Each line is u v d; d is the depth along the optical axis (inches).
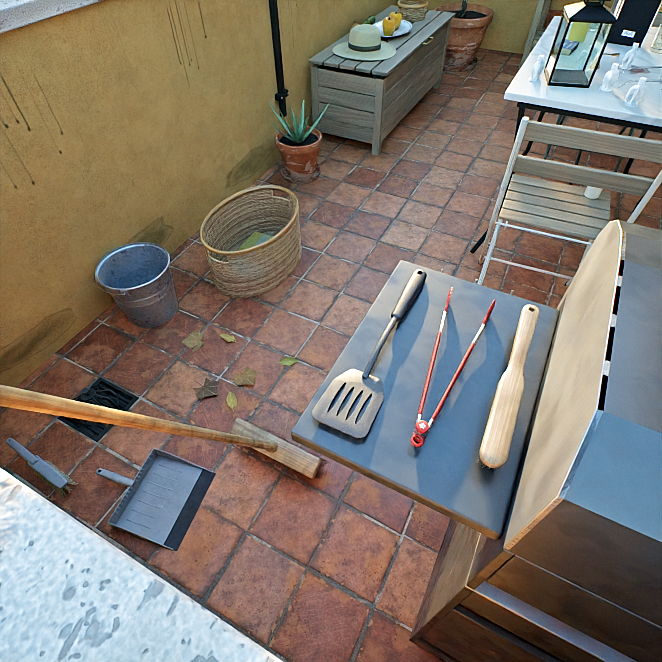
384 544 50.06
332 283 78.40
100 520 52.36
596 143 46.80
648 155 45.69
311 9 97.34
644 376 13.48
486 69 143.28
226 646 10.33
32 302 62.76
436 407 22.86
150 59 66.08
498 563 18.87
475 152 108.07
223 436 39.62
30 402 20.43
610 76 58.57
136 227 74.82
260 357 67.82
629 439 12.53
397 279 29.25
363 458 21.10
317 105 105.84
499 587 20.76
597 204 62.04
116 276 71.02
